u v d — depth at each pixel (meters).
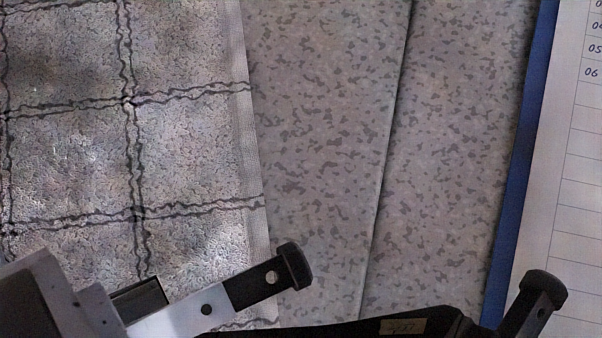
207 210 0.513
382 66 0.539
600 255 0.507
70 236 0.509
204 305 0.359
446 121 0.531
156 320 0.353
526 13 0.549
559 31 0.541
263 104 0.533
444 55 0.541
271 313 0.499
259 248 0.507
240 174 0.518
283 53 0.541
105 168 0.519
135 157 0.520
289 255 0.366
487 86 0.537
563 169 0.519
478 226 0.516
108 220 0.511
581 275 0.504
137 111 0.527
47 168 0.519
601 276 0.504
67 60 0.535
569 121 0.527
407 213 0.517
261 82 0.537
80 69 0.534
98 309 0.242
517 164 0.521
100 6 0.544
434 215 0.517
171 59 0.535
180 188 0.516
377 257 0.511
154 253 0.507
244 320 0.498
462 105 0.534
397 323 0.371
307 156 0.525
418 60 0.540
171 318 0.356
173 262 0.505
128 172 0.518
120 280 0.503
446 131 0.529
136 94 0.530
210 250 0.507
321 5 0.549
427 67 0.539
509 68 0.540
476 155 0.526
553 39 0.541
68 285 0.236
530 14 0.549
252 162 0.520
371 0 0.550
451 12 0.549
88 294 0.247
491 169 0.524
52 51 0.537
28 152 0.521
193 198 0.514
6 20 0.542
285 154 0.526
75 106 0.528
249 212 0.512
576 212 0.513
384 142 0.528
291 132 0.529
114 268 0.504
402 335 0.368
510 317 0.366
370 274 0.509
